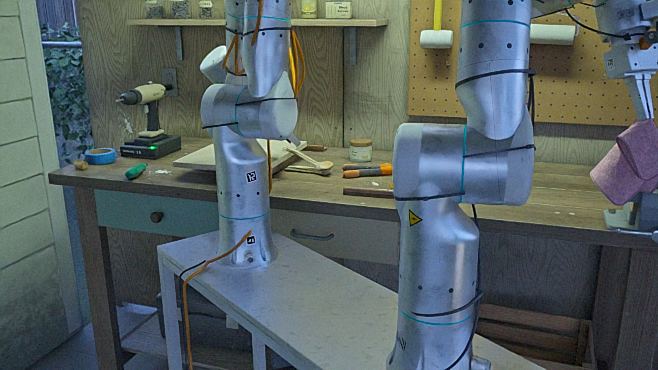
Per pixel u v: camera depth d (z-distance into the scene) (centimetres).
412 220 90.8
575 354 213.3
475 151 85.7
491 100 86.1
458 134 87.6
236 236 141.8
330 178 187.1
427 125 90.4
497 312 205.2
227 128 135.4
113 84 254.2
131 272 280.6
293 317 120.2
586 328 193.1
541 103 197.5
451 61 203.2
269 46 129.2
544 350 203.2
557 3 123.6
